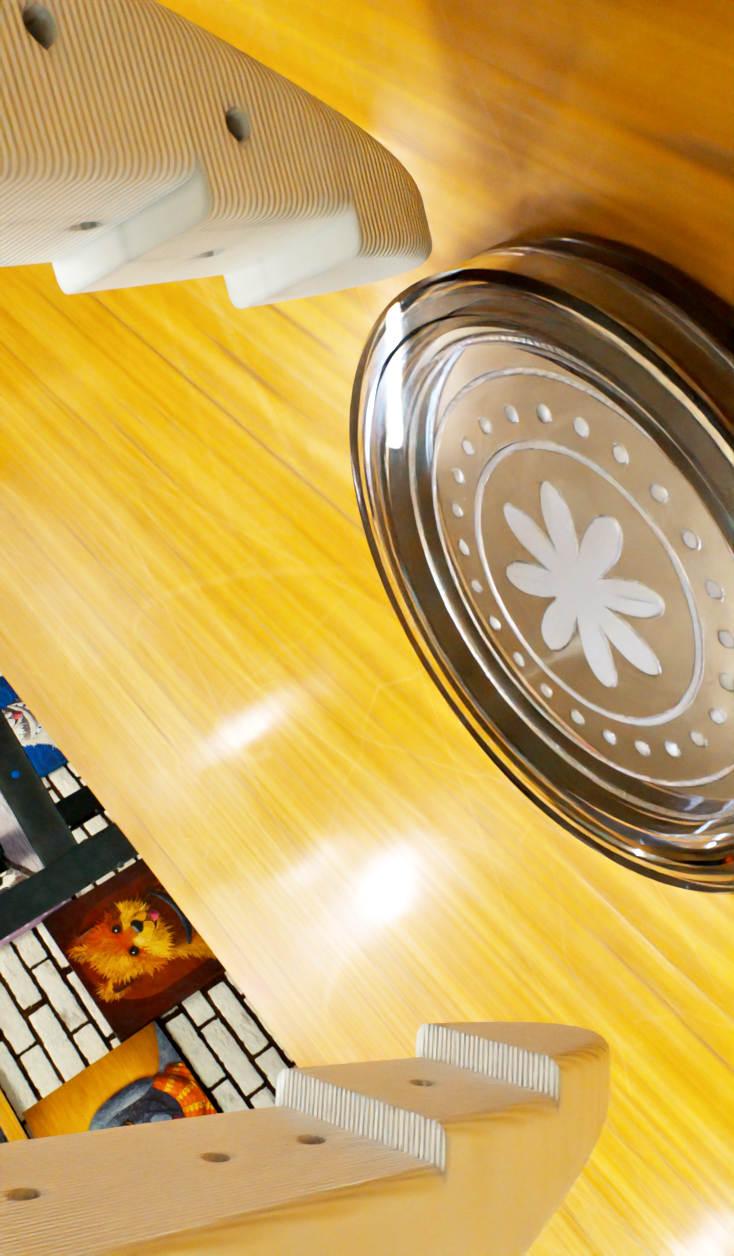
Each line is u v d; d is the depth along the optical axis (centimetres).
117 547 18.7
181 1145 6.2
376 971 18.3
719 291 6.5
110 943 384.9
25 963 384.8
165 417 14.3
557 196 7.2
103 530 18.9
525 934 12.9
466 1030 7.5
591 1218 15.7
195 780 22.1
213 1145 6.2
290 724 16.0
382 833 15.1
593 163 6.8
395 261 6.8
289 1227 5.4
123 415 15.5
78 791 232.2
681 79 6.1
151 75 5.3
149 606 18.9
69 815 231.1
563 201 7.2
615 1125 13.5
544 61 6.8
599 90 6.6
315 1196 5.6
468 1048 7.4
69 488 19.3
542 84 6.9
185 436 14.0
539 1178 6.7
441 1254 6.0
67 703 29.0
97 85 5.1
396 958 17.2
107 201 5.5
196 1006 372.1
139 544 17.7
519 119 7.2
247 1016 369.1
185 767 22.2
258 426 12.2
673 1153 12.6
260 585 14.4
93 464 17.6
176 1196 5.5
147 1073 356.3
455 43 7.3
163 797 25.1
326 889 18.4
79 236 6.0
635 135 6.5
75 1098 352.3
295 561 13.2
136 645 20.8
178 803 24.2
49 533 22.0
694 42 6.0
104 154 5.1
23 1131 345.5
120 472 16.7
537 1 6.6
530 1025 7.9
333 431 10.9
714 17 5.8
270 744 17.2
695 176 6.3
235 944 26.4
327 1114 6.8
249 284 7.0
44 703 31.8
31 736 442.5
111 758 27.8
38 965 384.1
